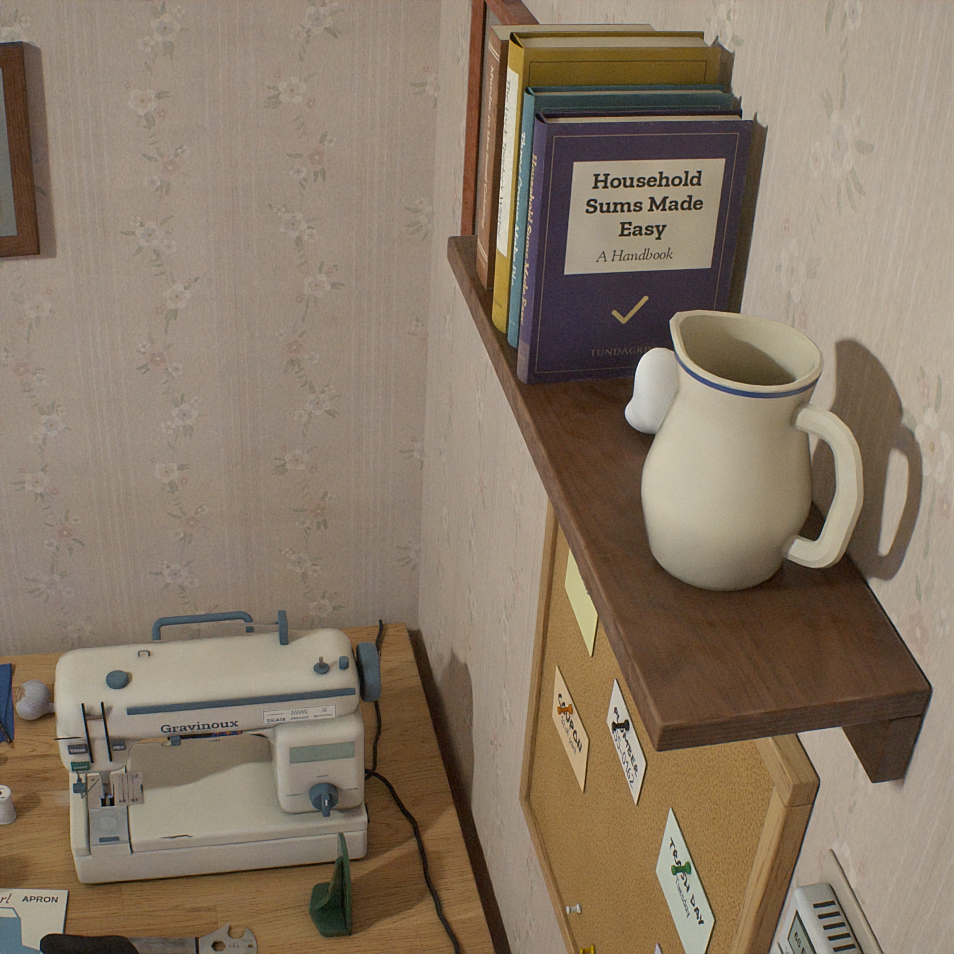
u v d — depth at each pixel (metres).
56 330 1.878
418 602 2.253
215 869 1.795
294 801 1.773
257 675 1.704
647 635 0.725
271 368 1.975
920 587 0.709
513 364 0.929
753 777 0.911
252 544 2.131
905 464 0.716
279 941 1.732
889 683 0.701
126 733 1.684
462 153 1.686
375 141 1.822
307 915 1.768
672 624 0.732
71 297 1.857
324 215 1.865
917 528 0.708
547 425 0.874
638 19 1.048
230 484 2.066
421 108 1.809
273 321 1.936
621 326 0.900
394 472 2.110
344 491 2.111
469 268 1.032
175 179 1.797
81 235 1.812
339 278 1.920
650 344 0.911
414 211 1.887
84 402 1.946
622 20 1.083
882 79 0.700
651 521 0.751
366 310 1.955
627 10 1.070
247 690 1.693
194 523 2.091
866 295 0.742
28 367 1.899
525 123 0.864
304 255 1.891
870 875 0.780
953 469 0.669
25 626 2.134
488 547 1.716
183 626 2.191
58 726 1.688
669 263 0.881
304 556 2.162
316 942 1.735
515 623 1.607
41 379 1.913
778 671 0.706
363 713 2.064
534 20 1.318
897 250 0.705
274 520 2.115
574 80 0.869
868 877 0.782
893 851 0.751
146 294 1.877
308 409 2.023
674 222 0.866
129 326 1.897
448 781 2.118
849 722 0.700
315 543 2.153
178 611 2.174
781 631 0.731
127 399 1.957
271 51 1.729
